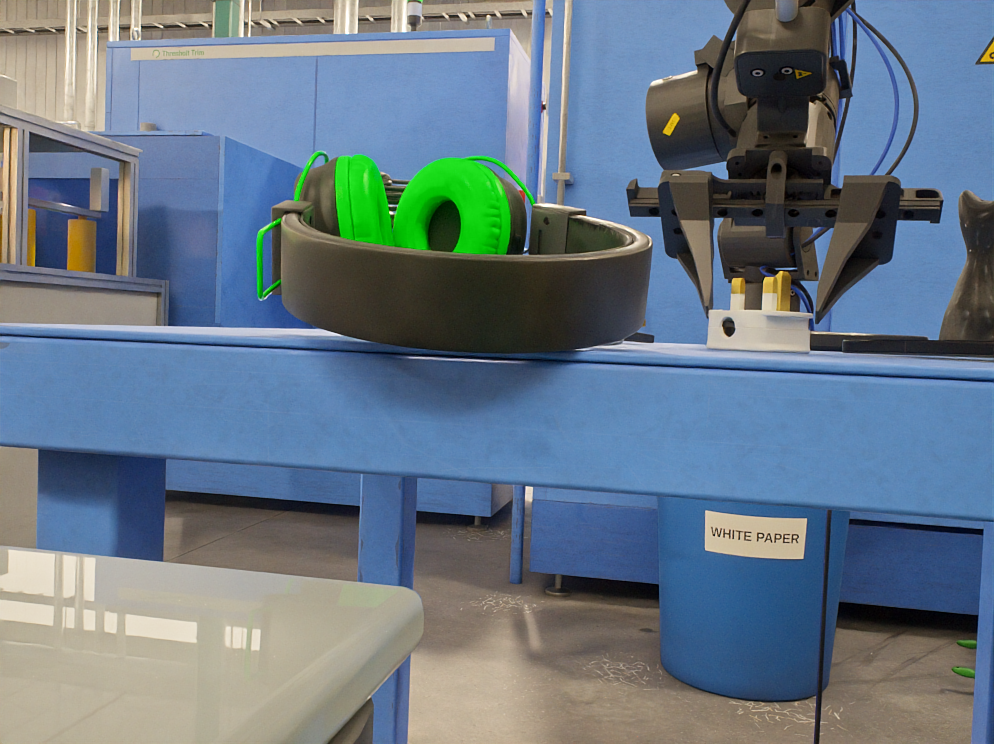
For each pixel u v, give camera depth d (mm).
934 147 2515
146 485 422
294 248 339
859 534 2608
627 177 2718
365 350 347
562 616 2654
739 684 2087
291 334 437
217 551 3239
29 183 3340
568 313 321
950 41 2499
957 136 2502
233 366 358
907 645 2520
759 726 1954
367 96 3724
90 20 10304
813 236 853
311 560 3166
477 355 338
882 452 308
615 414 327
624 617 2668
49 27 11623
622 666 2272
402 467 345
